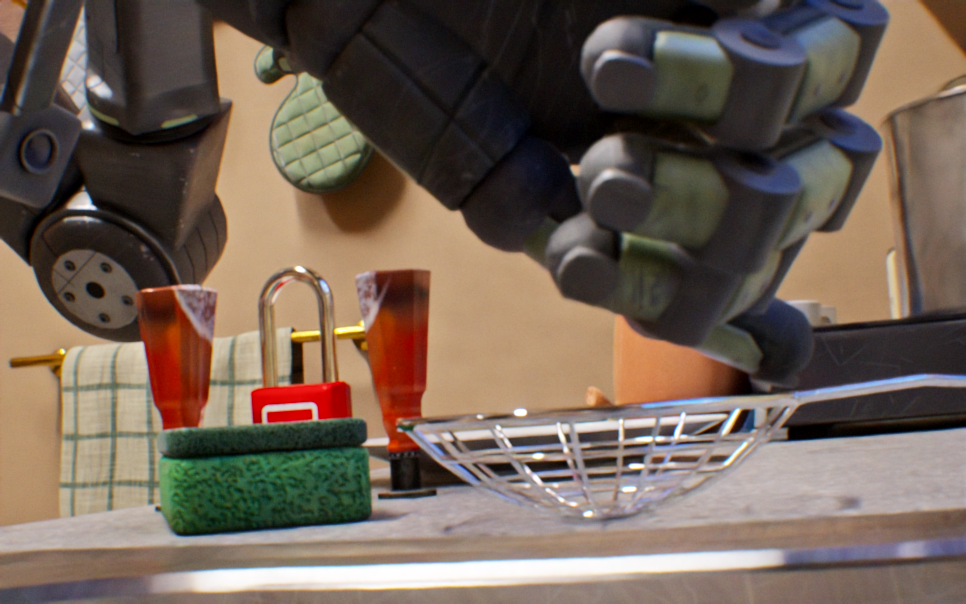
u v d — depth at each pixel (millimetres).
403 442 466
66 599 229
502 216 232
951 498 292
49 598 228
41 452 1611
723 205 178
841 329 713
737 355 236
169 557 264
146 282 673
